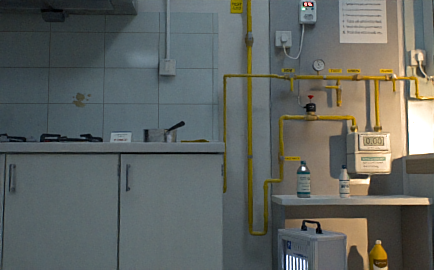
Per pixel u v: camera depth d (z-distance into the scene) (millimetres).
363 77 2446
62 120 2444
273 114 2476
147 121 2460
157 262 1838
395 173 2474
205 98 2482
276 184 2445
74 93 2458
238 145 2475
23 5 2364
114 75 2475
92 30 2491
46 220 1836
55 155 1859
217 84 2491
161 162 1872
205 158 1880
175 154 1878
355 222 2463
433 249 2226
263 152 2477
